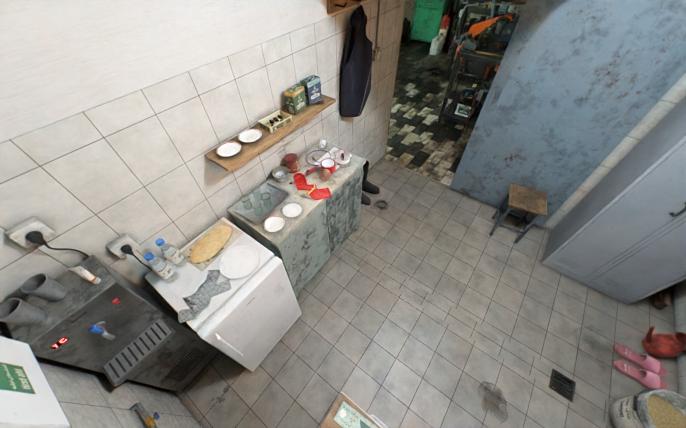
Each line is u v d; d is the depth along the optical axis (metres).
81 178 0.975
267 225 1.513
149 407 1.312
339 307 2.073
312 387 1.735
